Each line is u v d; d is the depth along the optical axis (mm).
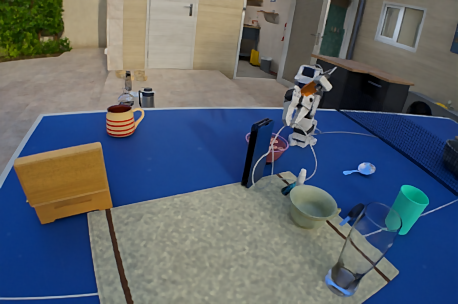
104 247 427
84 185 436
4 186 507
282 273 433
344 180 726
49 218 445
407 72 3843
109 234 454
